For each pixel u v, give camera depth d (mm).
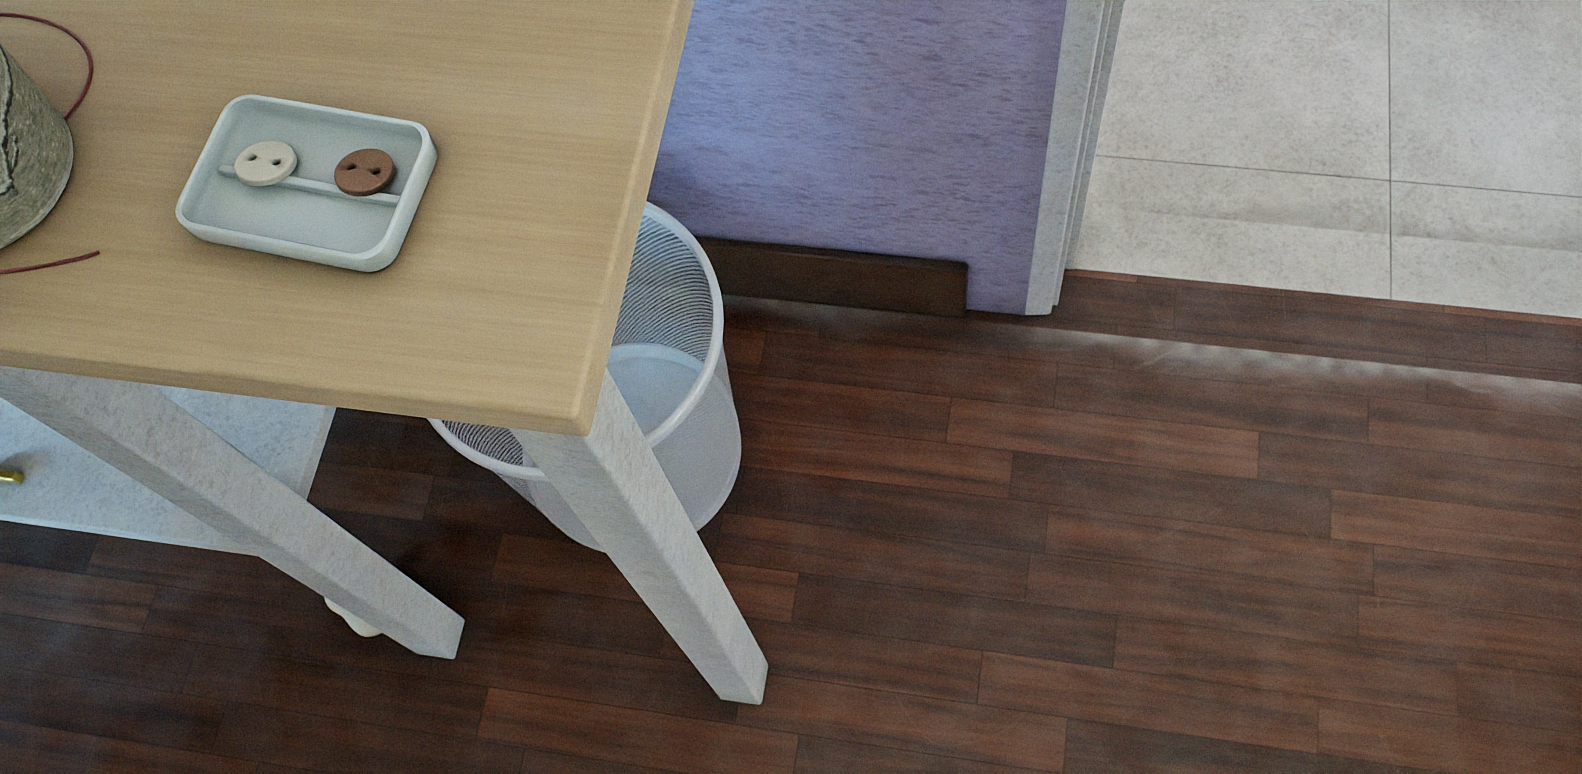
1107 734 1190
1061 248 1239
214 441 838
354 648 1282
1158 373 1323
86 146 606
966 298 1334
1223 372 1317
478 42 610
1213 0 1496
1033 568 1256
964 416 1323
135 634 1308
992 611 1243
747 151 1163
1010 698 1210
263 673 1280
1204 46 1472
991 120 1064
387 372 546
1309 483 1265
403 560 1314
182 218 566
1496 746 1157
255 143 594
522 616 1280
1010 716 1203
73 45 630
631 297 1409
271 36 622
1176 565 1245
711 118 1125
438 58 608
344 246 568
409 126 576
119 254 581
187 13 632
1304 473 1269
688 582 861
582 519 741
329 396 556
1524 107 1407
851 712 1217
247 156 582
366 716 1255
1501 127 1400
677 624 957
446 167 584
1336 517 1250
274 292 566
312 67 612
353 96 604
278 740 1253
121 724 1272
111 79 620
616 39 604
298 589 1311
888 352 1358
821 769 1199
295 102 585
